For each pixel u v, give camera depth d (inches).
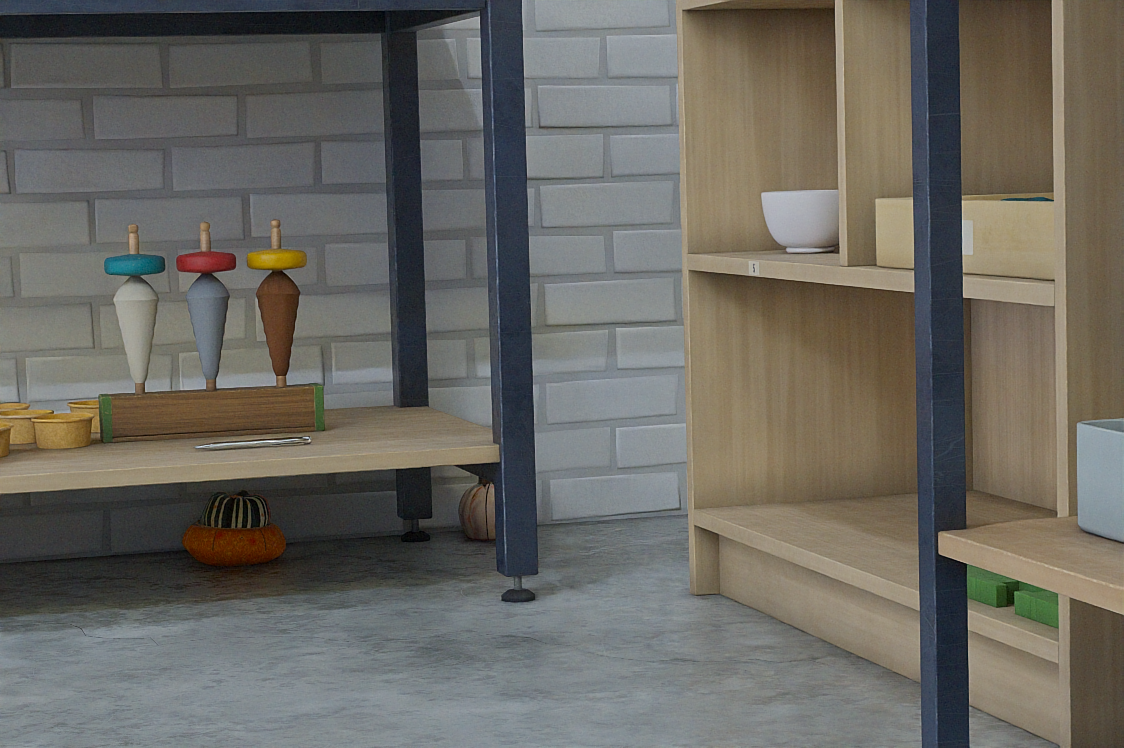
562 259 135.71
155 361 129.81
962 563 74.02
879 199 93.63
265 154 130.66
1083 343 78.99
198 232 129.93
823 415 114.27
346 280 132.33
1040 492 110.36
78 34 124.85
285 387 119.83
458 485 134.97
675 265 137.53
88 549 129.53
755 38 112.00
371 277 132.71
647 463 137.92
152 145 129.03
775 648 100.72
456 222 133.85
